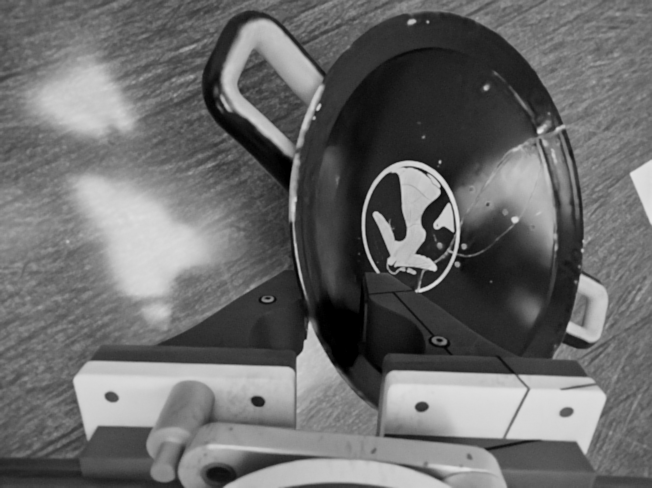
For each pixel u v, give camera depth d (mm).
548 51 356
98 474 91
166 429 80
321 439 79
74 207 268
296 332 148
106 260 273
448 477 77
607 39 371
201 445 75
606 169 372
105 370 92
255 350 100
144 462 90
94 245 272
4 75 259
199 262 288
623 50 375
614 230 375
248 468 77
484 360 100
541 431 97
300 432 79
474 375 95
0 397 260
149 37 278
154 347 100
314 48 306
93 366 93
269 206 299
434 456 78
